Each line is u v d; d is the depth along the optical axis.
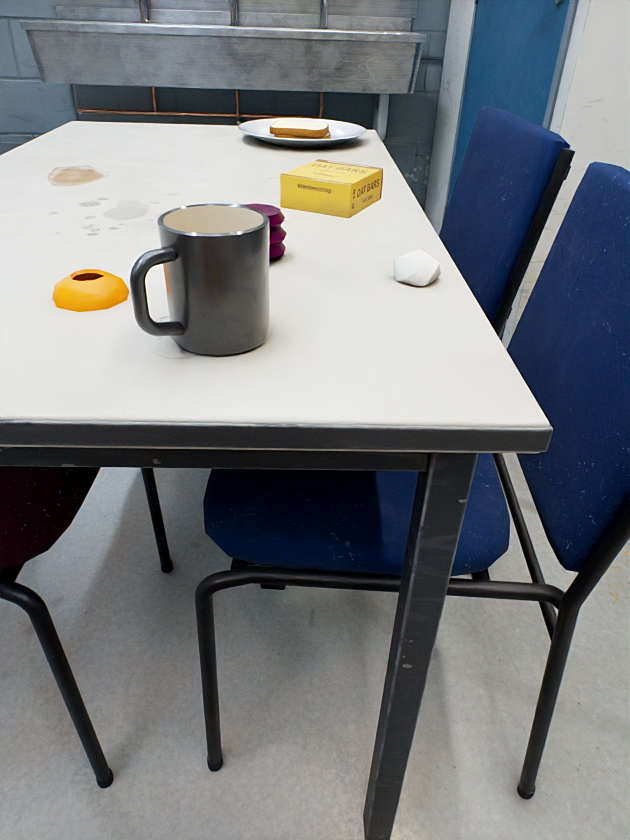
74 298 0.527
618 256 0.659
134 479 1.476
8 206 0.792
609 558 0.611
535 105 1.586
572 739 0.974
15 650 1.079
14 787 0.891
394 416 0.406
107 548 1.287
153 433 0.402
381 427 0.403
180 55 2.280
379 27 2.574
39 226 0.726
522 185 0.987
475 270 1.129
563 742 0.969
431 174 2.865
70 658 1.069
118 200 0.831
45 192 0.855
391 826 0.817
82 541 1.302
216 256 0.420
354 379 0.445
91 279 0.577
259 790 0.897
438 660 1.086
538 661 1.090
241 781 0.907
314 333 0.506
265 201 0.849
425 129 2.814
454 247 1.258
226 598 1.187
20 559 0.675
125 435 0.403
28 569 1.233
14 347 0.471
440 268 0.645
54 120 2.770
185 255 0.423
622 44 1.352
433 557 0.522
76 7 2.519
